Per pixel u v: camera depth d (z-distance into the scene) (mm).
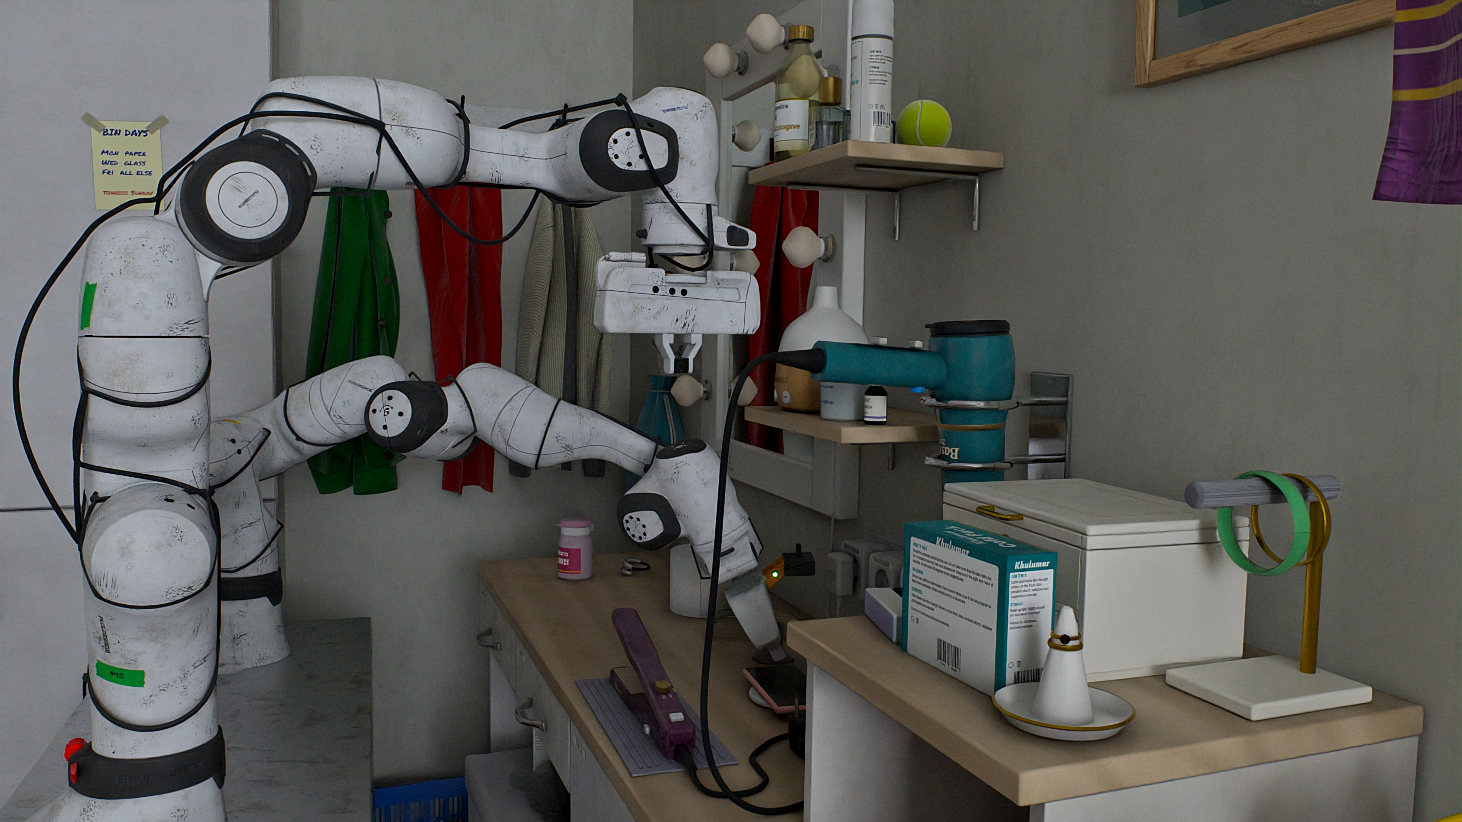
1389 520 825
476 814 1886
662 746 1189
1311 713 776
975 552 817
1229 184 967
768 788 1121
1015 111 1259
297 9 2451
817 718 996
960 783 1057
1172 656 861
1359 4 821
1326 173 873
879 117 1242
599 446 1652
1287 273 910
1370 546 840
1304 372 896
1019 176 1254
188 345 1013
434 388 1605
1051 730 710
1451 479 779
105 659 994
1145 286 1067
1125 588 842
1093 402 1141
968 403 1112
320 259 2403
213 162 963
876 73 1237
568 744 1399
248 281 1978
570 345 2564
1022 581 788
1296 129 899
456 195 2508
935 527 887
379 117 1067
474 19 2589
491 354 2579
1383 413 829
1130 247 1086
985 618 806
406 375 1703
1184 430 1021
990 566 800
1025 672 796
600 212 2733
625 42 2722
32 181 1845
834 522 1710
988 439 1133
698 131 1244
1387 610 827
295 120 1038
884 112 1244
